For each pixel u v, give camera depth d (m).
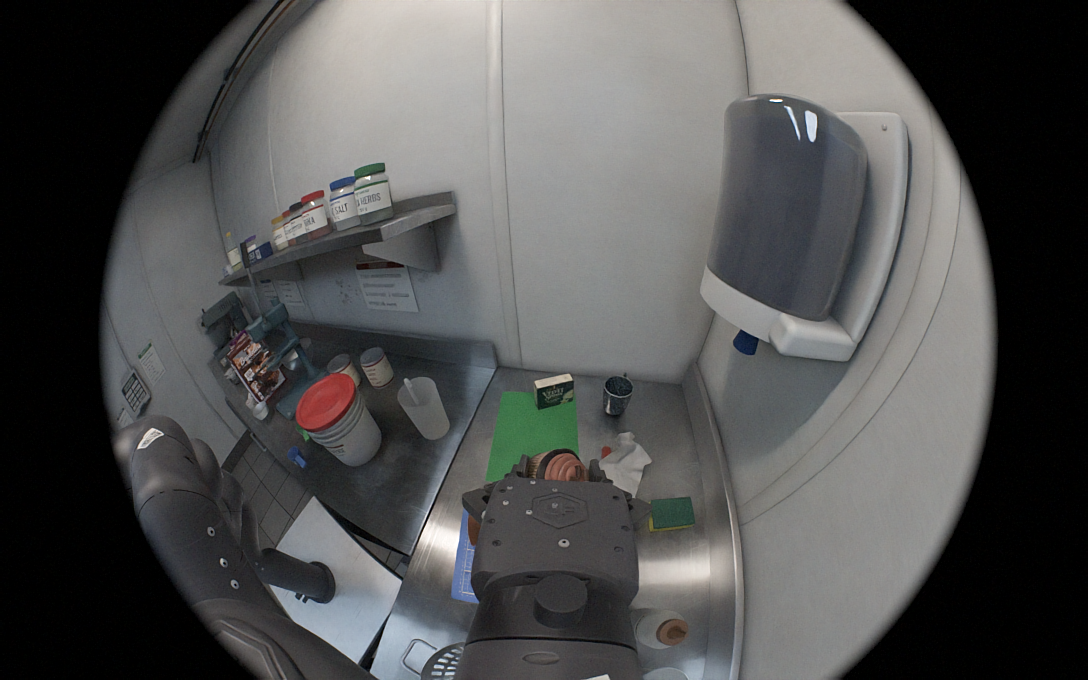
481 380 0.833
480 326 0.815
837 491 0.138
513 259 0.662
